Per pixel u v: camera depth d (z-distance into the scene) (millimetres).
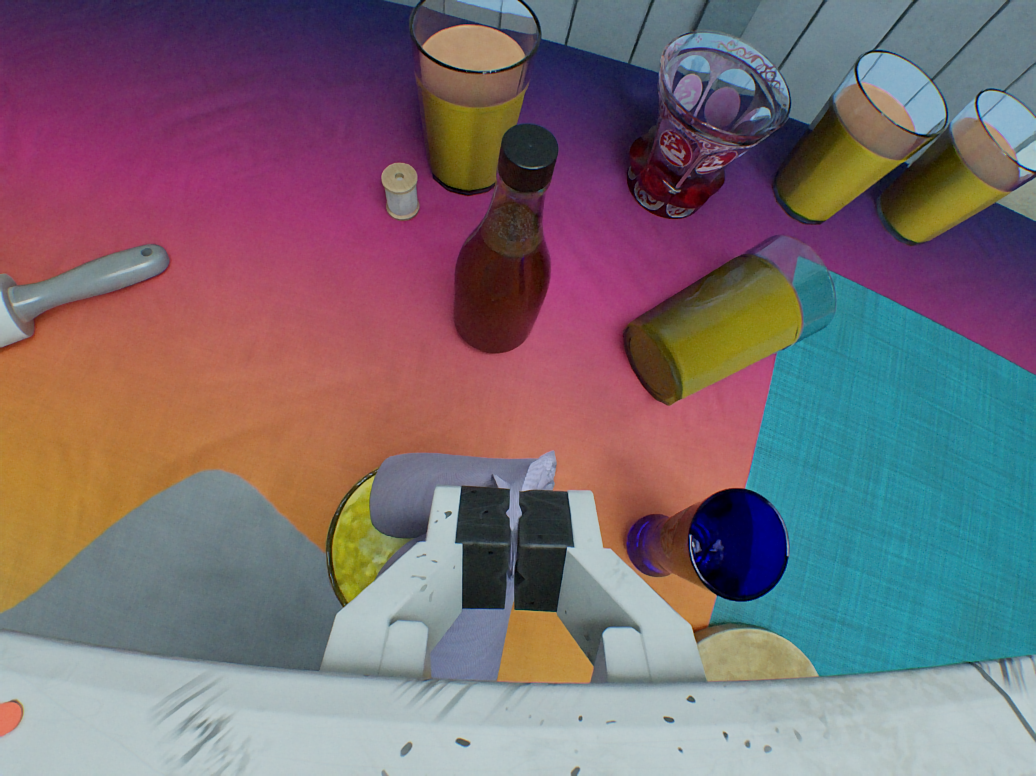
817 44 573
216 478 387
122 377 399
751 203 512
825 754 55
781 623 402
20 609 343
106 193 440
